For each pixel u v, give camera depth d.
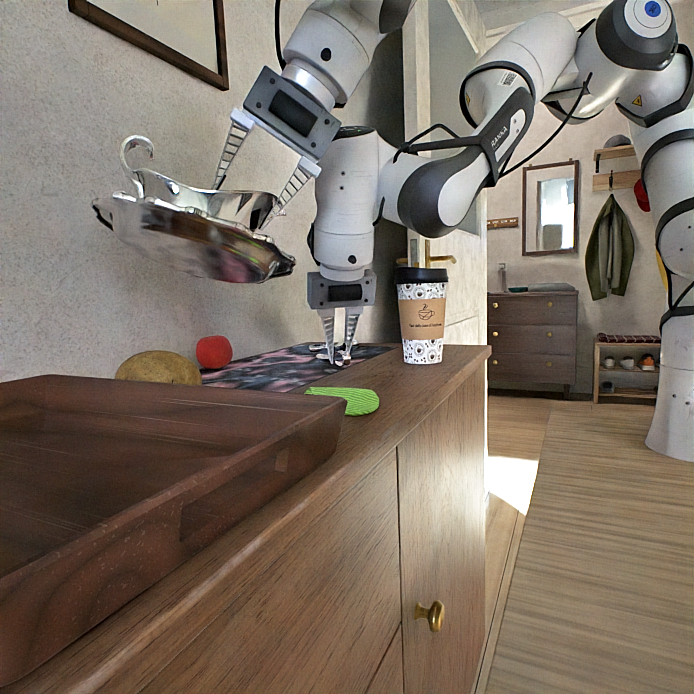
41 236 0.583
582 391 3.925
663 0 0.642
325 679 0.351
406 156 0.649
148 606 0.203
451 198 0.597
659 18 0.633
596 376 3.555
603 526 0.550
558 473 0.703
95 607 0.186
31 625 0.162
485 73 0.677
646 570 0.466
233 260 0.528
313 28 0.493
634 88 0.715
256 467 0.339
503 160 0.656
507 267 4.051
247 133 0.533
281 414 0.395
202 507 0.280
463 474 0.789
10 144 0.549
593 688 0.336
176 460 0.360
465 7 1.777
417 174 0.600
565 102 0.780
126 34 0.668
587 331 3.856
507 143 0.645
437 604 0.546
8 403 0.503
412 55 1.324
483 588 1.002
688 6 3.294
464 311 1.902
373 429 0.435
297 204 1.117
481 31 2.020
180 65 0.765
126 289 0.696
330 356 0.773
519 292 3.765
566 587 0.445
